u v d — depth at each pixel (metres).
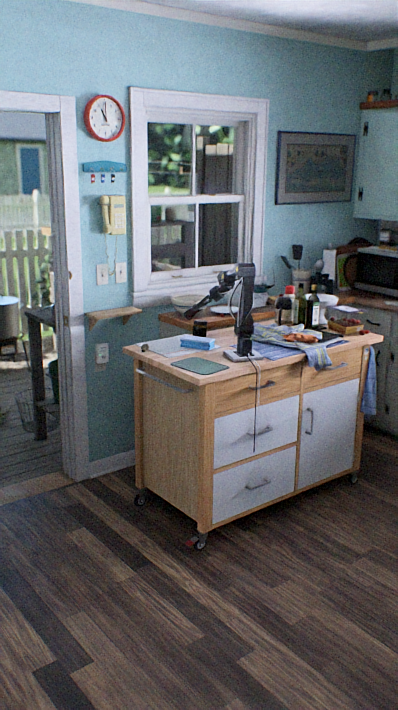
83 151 3.418
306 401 3.390
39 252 6.750
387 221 4.971
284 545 3.241
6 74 3.094
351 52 4.447
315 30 4.100
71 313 3.570
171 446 3.269
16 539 3.264
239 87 3.940
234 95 3.930
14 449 4.270
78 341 3.637
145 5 3.424
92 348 3.721
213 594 2.869
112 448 3.968
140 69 3.512
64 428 3.850
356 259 4.875
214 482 3.108
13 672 2.426
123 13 3.383
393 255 4.469
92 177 3.445
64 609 2.763
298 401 3.351
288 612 2.762
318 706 2.292
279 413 3.282
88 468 3.873
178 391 3.140
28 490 3.734
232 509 3.229
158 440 3.358
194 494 3.176
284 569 3.051
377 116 4.528
